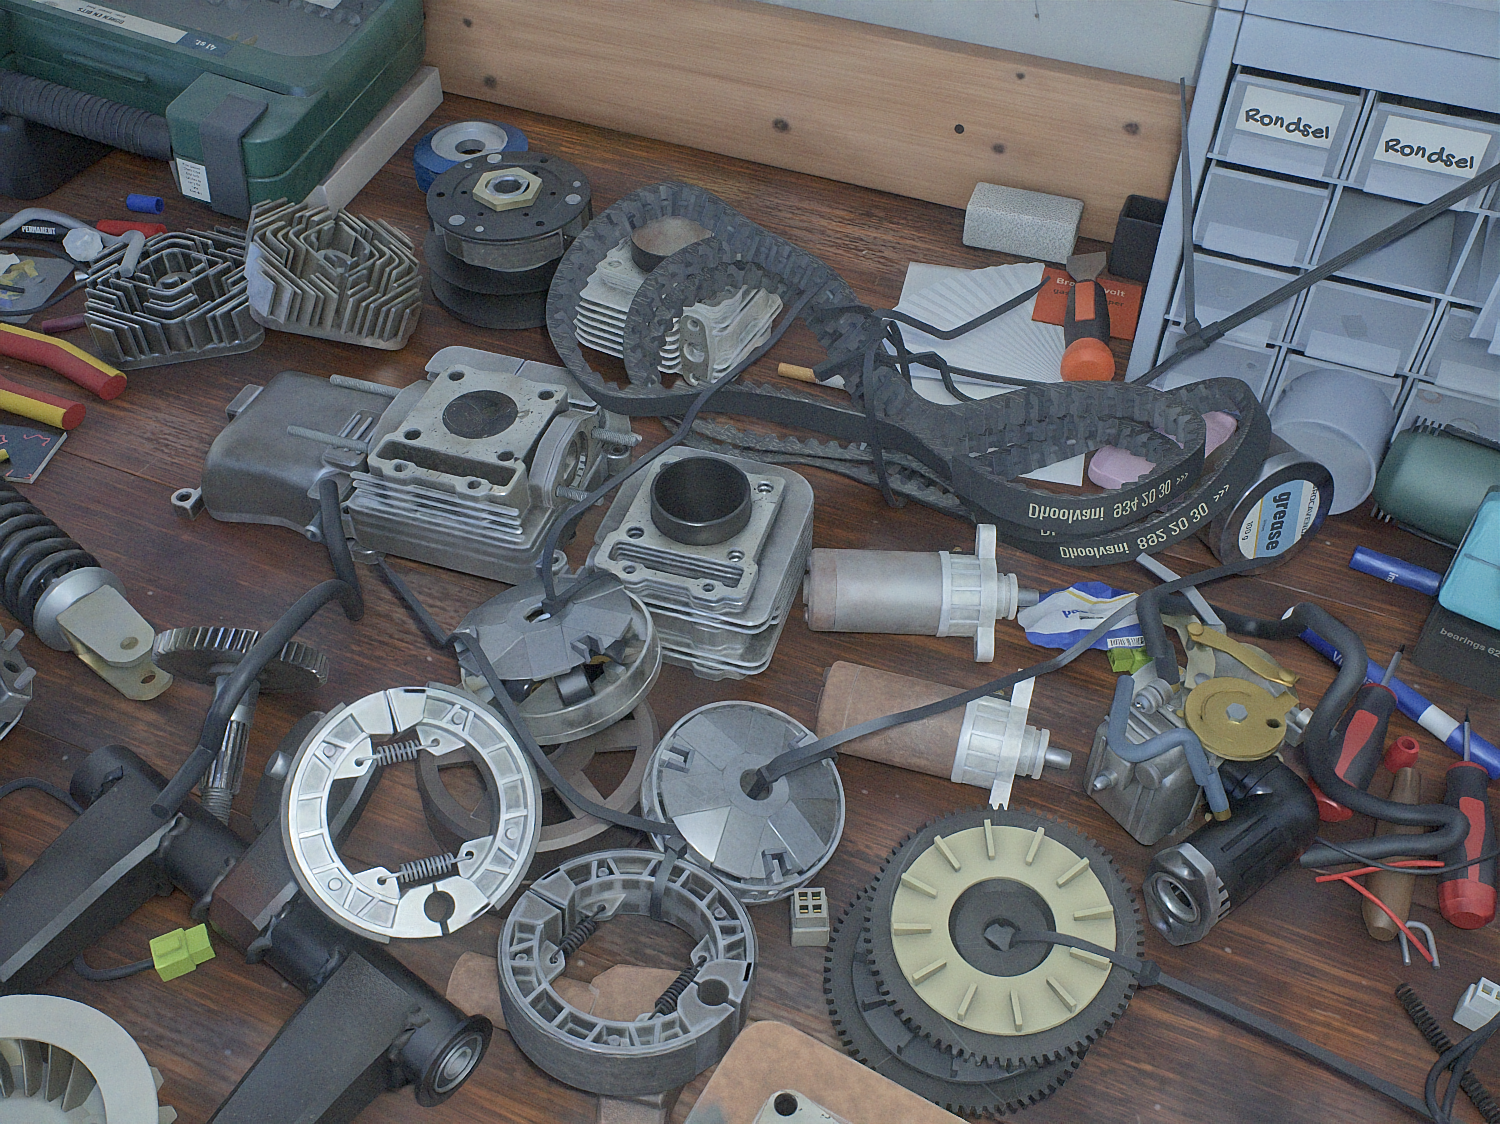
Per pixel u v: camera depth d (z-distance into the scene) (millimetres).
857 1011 576
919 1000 565
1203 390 791
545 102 1094
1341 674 565
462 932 615
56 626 696
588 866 594
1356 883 615
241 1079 540
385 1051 545
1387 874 616
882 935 584
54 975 600
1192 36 885
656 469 730
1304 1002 594
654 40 1018
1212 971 604
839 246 980
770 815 616
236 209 934
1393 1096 523
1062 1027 552
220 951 608
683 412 732
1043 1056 548
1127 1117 560
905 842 608
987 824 600
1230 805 609
